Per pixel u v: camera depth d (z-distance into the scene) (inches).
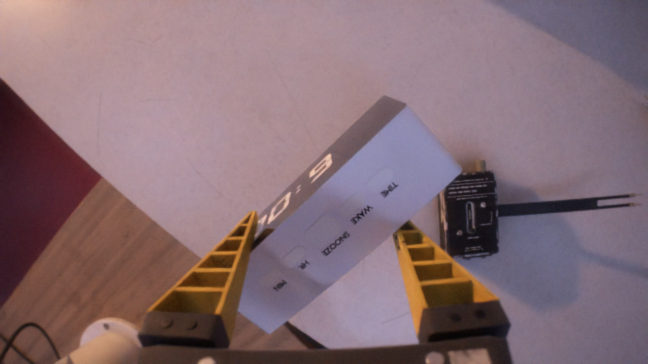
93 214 14.24
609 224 10.75
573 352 10.87
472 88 11.14
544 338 10.98
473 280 5.32
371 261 11.45
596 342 10.79
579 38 10.77
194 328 4.72
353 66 11.43
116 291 14.19
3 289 51.86
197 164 11.86
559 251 10.93
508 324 4.44
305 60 11.55
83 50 12.23
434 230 11.28
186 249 13.90
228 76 11.75
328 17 11.48
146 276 14.06
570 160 10.88
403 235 6.83
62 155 50.24
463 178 10.45
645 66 10.53
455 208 10.47
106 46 12.13
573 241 10.88
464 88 11.16
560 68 10.86
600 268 10.79
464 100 11.16
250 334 13.73
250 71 11.69
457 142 11.20
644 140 10.59
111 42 12.12
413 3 11.25
